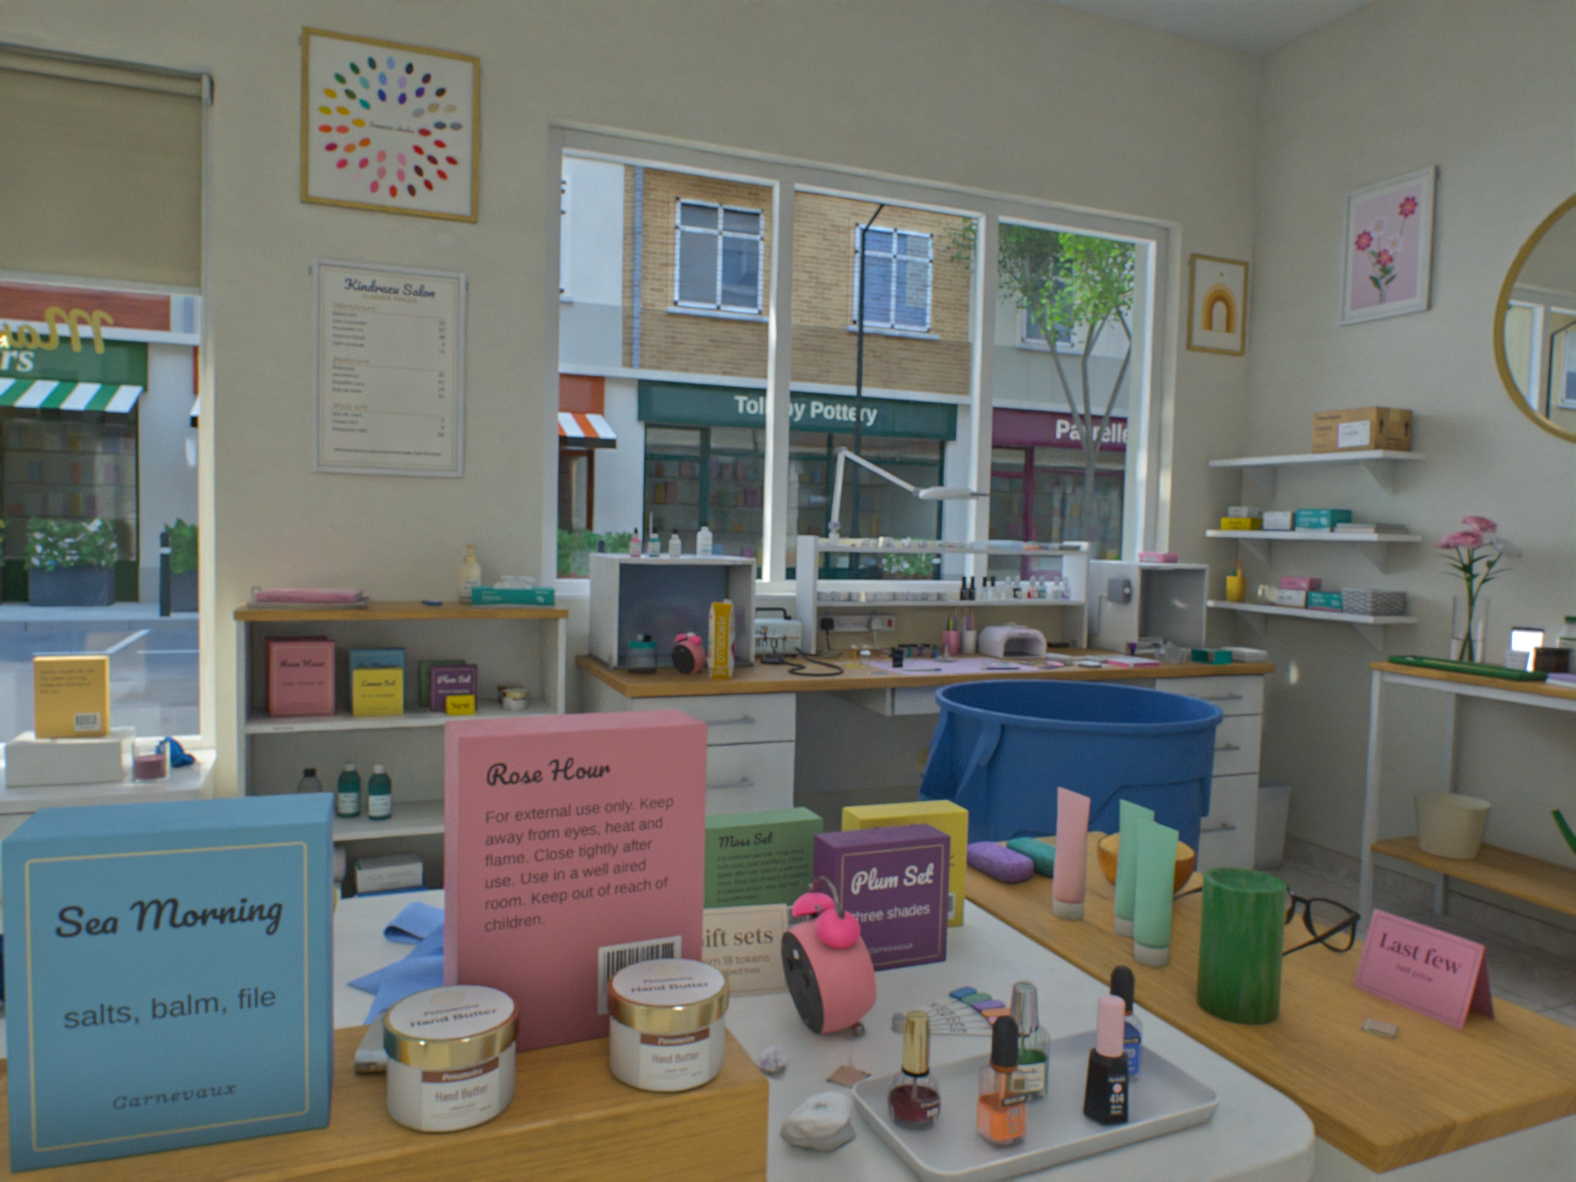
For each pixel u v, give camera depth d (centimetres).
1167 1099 75.9
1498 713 317.6
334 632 289.2
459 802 60.4
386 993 89.3
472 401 301.1
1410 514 344.5
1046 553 361.2
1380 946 98.3
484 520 304.4
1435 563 336.5
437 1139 53.8
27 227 268.6
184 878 51.5
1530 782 308.7
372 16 284.9
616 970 65.1
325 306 284.1
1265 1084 78.9
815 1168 67.2
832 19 334.7
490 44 296.8
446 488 299.9
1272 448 396.4
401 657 285.0
